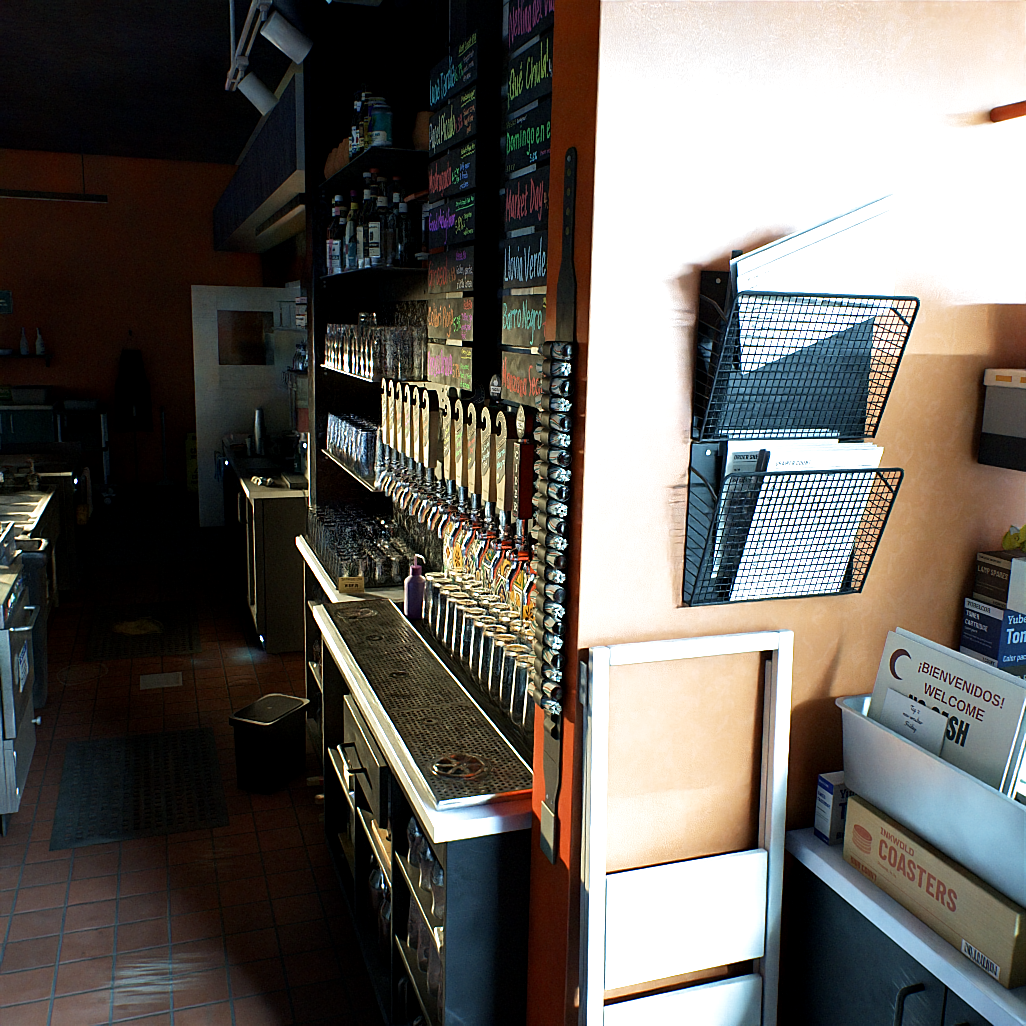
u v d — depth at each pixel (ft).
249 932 9.987
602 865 5.527
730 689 5.842
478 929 6.321
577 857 5.702
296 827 12.057
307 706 13.340
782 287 5.117
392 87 12.511
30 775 13.243
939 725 5.256
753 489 5.361
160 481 33.728
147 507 31.610
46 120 26.275
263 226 22.617
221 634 19.253
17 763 11.732
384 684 8.242
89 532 27.850
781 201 5.382
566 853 5.733
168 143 29.403
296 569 17.906
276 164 16.664
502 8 8.521
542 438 5.514
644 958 5.705
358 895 9.485
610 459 5.321
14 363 32.216
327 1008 8.916
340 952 9.706
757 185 5.318
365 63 13.142
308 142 13.303
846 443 5.436
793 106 5.304
